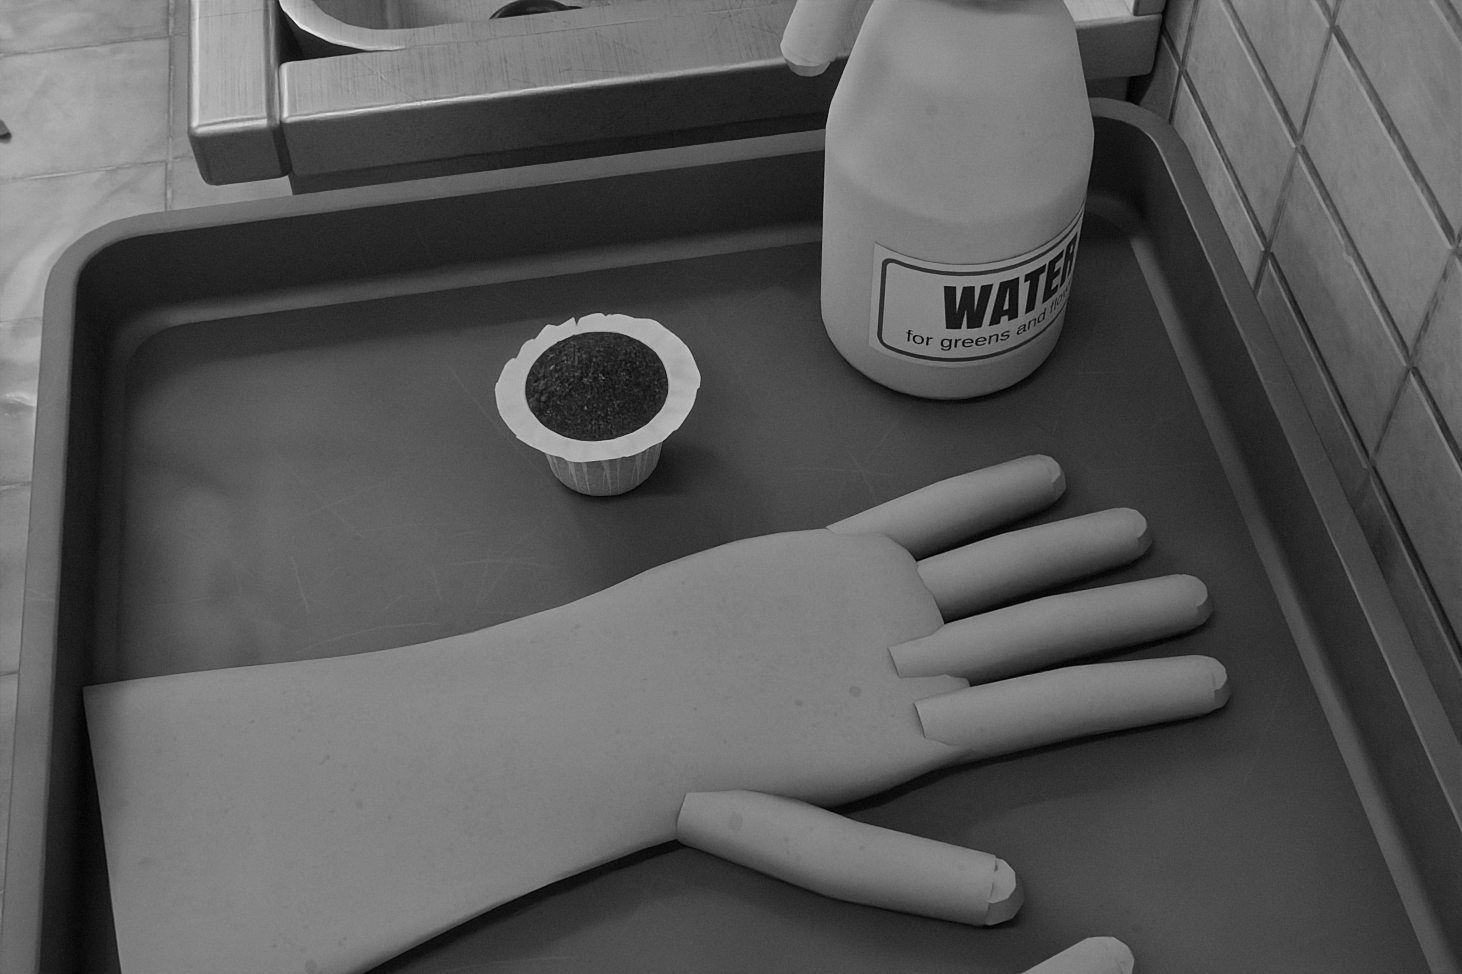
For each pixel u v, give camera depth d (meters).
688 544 0.605
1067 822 0.544
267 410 0.640
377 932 0.509
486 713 0.537
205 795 0.534
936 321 0.603
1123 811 0.546
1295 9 0.640
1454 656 0.591
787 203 0.677
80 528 0.585
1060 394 0.641
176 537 0.609
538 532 0.608
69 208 1.934
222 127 0.725
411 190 0.649
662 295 0.670
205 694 0.551
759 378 0.646
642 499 0.616
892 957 0.520
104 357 0.649
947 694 0.549
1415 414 0.594
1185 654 0.578
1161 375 0.645
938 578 0.570
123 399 0.644
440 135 0.743
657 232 0.677
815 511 0.612
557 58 0.745
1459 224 0.550
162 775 0.538
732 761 0.526
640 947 0.523
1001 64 0.544
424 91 0.734
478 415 0.638
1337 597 0.559
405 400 0.642
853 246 0.600
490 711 0.537
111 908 0.531
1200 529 0.606
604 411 0.588
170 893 0.515
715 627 0.559
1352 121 0.609
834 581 0.565
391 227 0.654
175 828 0.529
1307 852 0.538
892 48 0.553
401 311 0.667
